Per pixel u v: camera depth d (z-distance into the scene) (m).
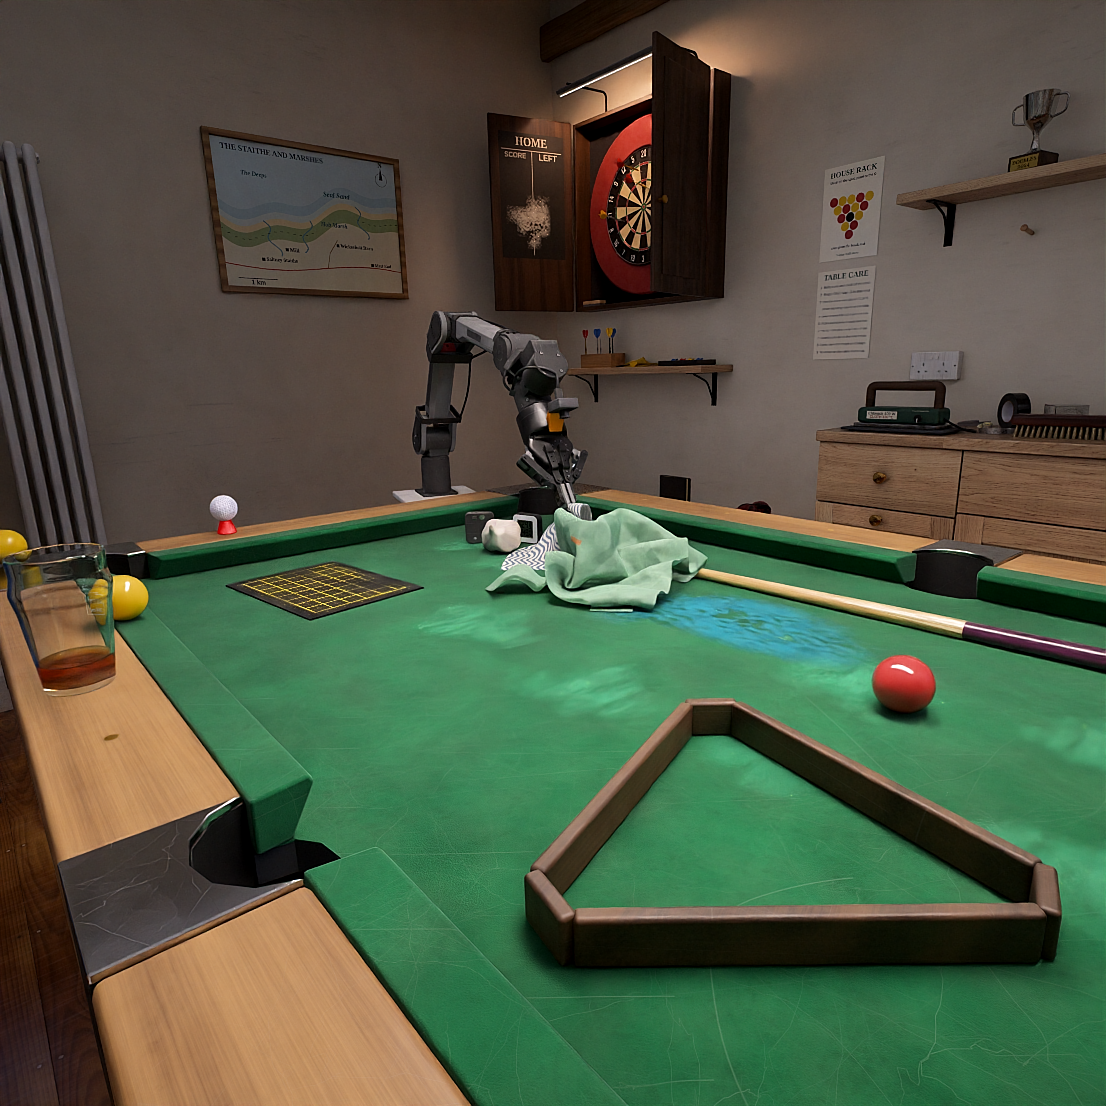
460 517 1.431
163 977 0.327
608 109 3.215
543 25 3.338
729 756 0.574
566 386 3.752
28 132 2.294
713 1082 0.315
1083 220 2.004
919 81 2.253
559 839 0.431
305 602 0.980
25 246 2.230
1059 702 0.650
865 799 0.492
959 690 0.678
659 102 2.427
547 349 1.163
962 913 0.366
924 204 2.217
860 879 0.435
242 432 2.852
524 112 3.387
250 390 2.843
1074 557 1.805
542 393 1.182
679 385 3.183
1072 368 2.082
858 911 0.369
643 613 0.909
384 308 3.127
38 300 2.271
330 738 0.619
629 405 3.435
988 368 2.246
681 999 0.356
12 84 2.251
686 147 2.592
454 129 3.184
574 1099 0.268
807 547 1.082
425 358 3.291
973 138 2.169
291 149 2.774
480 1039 0.293
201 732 0.551
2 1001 1.338
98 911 0.366
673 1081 0.316
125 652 0.715
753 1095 0.309
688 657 0.770
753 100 2.683
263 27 2.652
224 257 2.683
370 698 0.693
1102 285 1.998
